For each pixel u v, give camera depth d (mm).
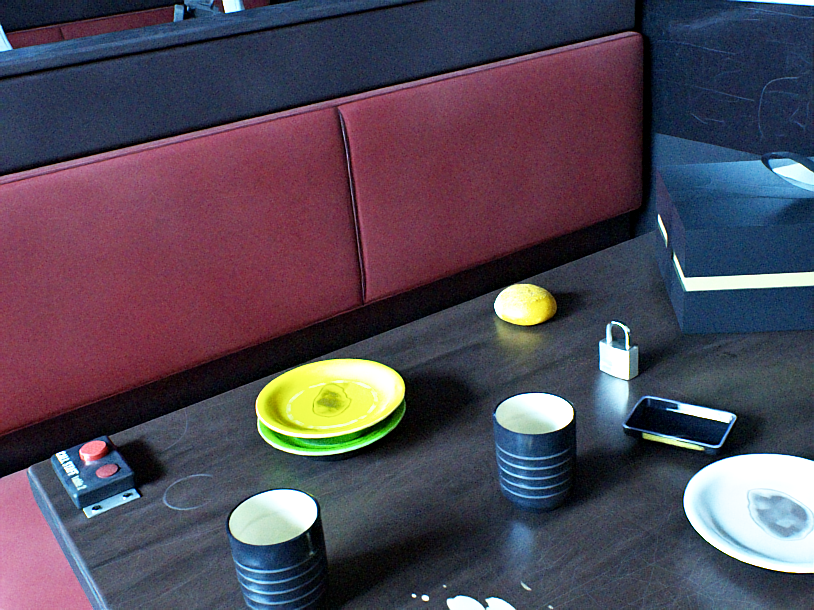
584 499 844
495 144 1801
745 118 1840
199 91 1487
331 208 1641
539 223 1927
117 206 1431
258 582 705
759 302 1080
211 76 1491
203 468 945
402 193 1714
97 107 1408
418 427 977
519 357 1093
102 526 873
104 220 1426
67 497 920
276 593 707
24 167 1378
